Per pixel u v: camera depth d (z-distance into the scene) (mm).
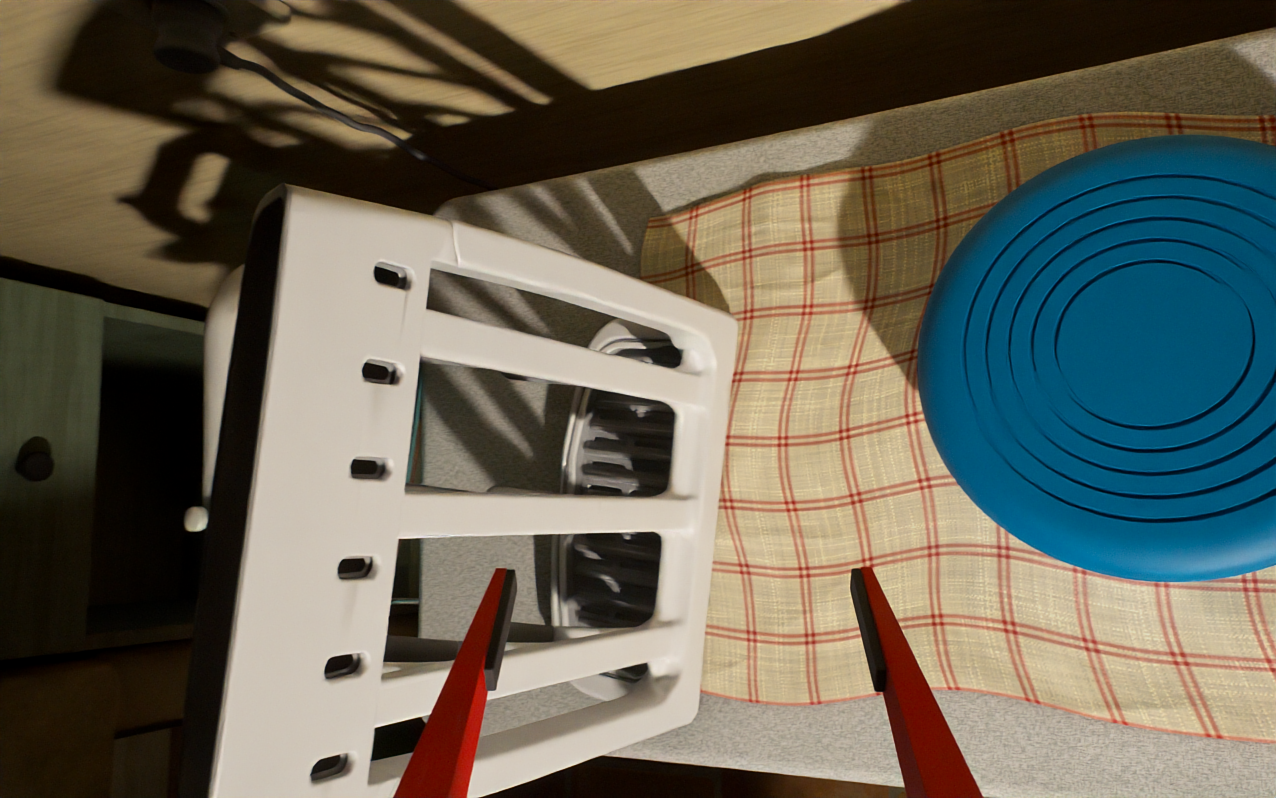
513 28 668
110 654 1285
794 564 601
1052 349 487
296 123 817
